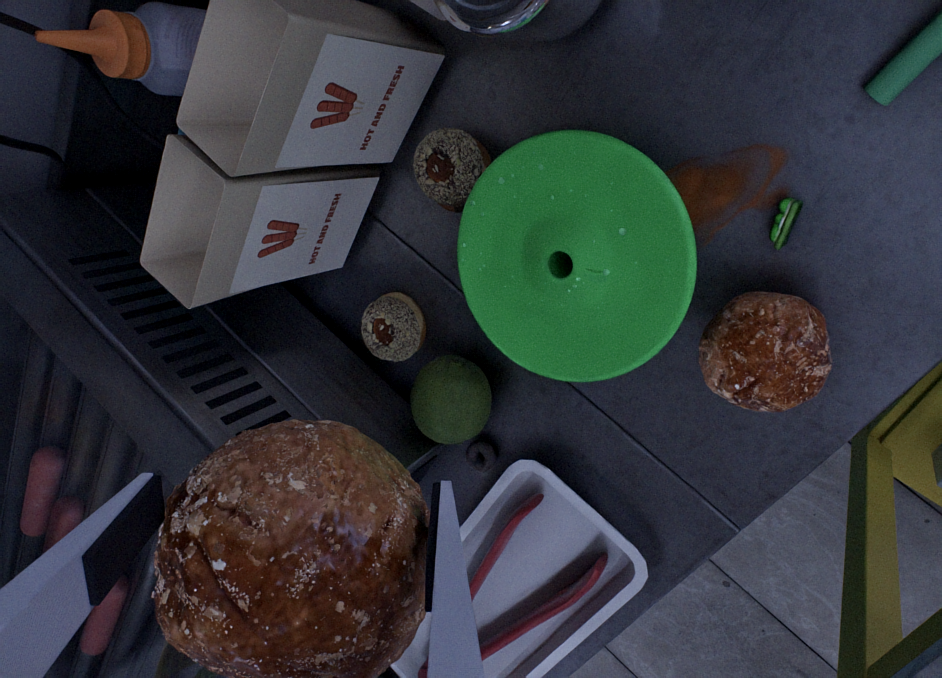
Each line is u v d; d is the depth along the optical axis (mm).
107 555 137
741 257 397
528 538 538
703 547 462
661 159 405
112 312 463
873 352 376
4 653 109
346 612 140
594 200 367
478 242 409
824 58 349
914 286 357
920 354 364
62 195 530
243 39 383
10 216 485
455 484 563
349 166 485
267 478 146
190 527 144
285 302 565
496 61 442
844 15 340
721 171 390
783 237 368
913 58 316
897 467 973
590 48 409
